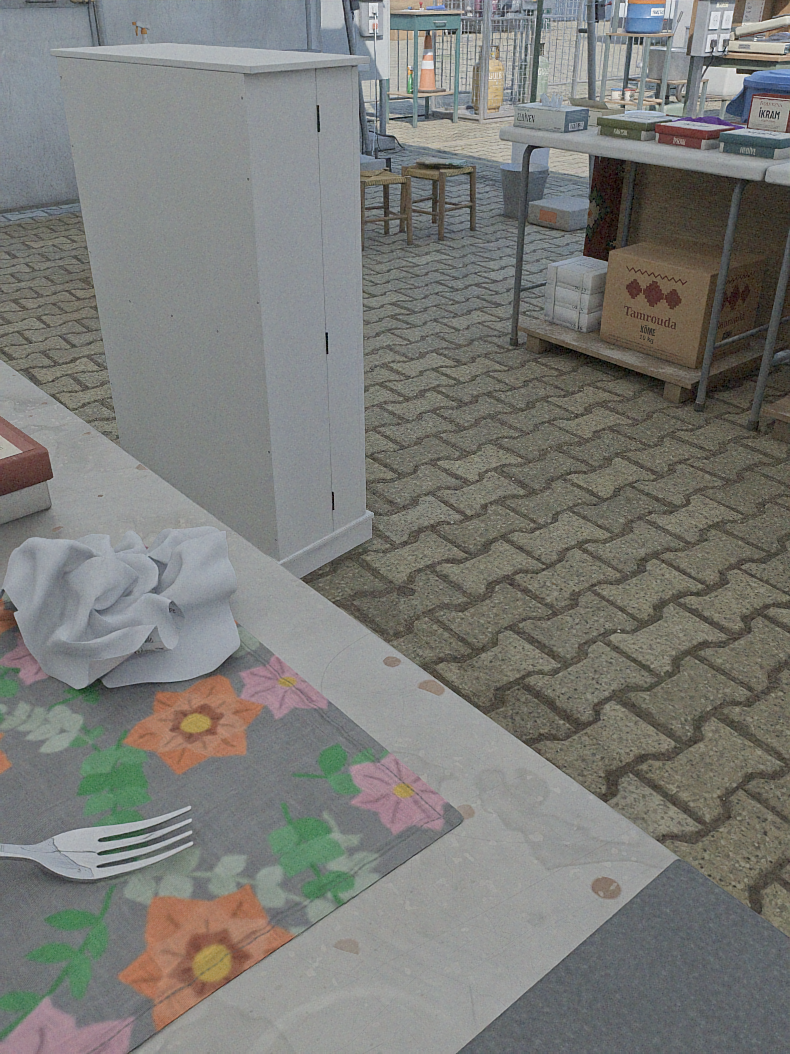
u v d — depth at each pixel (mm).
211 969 342
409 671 491
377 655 502
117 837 394
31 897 368
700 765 1602
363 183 4466
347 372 1988
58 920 359
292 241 1748
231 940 352
